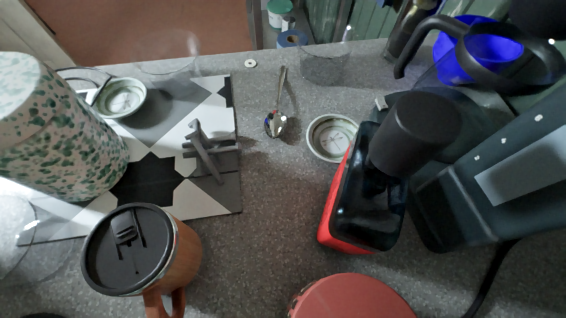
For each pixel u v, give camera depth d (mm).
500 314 296
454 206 262
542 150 172
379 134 175
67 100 272
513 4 224
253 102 455
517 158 190
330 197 297
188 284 298
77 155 294
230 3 2202
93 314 292
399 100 156
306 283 302
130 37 1958
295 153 402
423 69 502
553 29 207
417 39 319
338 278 195
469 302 301
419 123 146
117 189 366
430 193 294
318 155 374
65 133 271
